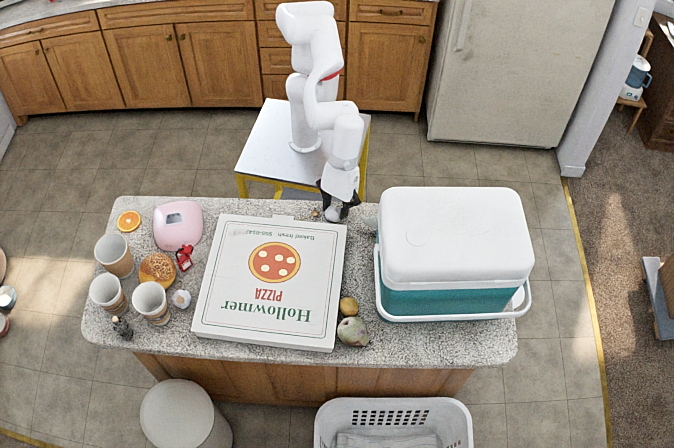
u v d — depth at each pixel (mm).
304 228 1482
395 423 2104
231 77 2747
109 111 3082
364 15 2396
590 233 2637
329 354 1327
